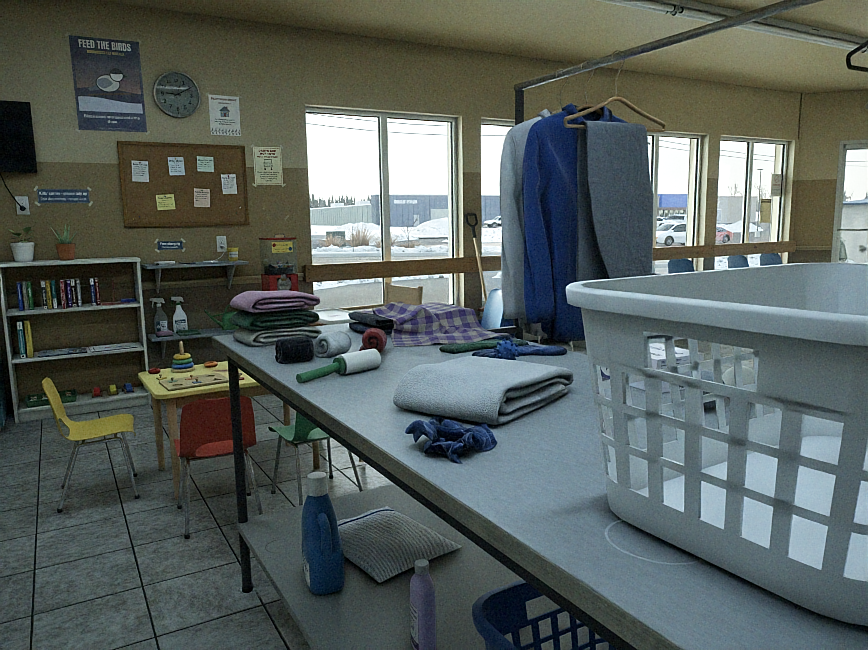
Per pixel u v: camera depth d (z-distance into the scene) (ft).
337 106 17.119
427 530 6.584
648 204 6.782
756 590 2.017
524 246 6.745
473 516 2.615
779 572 1.925
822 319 1.628
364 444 3.527
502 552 2.457
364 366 5.052
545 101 20.347
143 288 15.340
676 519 2.221
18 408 13.817
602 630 2.209
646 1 14.255
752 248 25.897
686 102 23.356
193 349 16.092
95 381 15.082
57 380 14.701
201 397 9.712
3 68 13.548
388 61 17.657
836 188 26.717
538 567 2.269
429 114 18.614
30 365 14.408
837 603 1.813
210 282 16.057
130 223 15.029
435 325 6.725
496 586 5.759
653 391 2.192
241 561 7.155
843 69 22.284
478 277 19.930
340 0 14.481
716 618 1.880
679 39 5.772
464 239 19.520
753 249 25.935
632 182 6.634
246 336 6.253
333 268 17.432
